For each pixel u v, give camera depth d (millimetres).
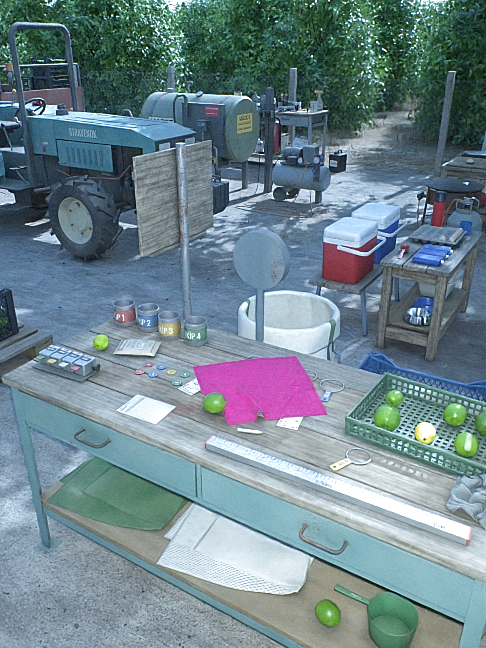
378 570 1407
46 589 2113
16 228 6277
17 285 4786
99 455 1865
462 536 1291
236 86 12499
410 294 4143
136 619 2002
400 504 1382
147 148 4901
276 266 2069
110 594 2093
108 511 2132
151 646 1911
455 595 1311
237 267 2161
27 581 2145
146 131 4960
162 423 1714
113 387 1895
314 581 1856
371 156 10270
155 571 1943
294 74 9271
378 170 9139
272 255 2061
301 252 5535
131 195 5390
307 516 1466
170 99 7474
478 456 1574
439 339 3672
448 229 3983
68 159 5423
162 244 2479
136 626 1978
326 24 12785
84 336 2226
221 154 7125
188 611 2030
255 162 9771
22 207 5862
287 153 7169
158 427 1696
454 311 3909
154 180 2342
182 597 2082
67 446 2865
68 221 5306
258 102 9482
